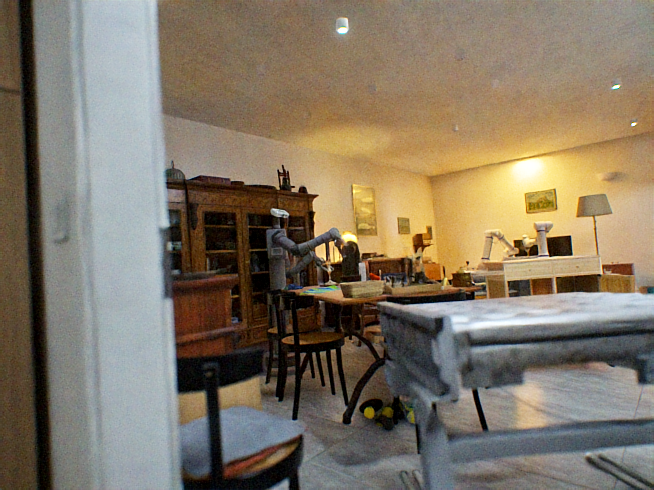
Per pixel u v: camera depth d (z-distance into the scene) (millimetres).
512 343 1091
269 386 3340
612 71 4180
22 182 922
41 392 980
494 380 1002
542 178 7670
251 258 4975
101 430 748
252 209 4677
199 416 1438
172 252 3970
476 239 8493
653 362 989
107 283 777
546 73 4114
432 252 8907
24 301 907
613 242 6971
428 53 3532
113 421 765
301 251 3363
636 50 3753
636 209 6761
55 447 918
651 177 6630
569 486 1666
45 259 946
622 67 4100
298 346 2636
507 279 3195
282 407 2827
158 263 855
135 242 822
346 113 4837
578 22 3208
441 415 2490
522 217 7907
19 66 936
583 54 3758
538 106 5068
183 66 3456
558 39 3451
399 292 2359
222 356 1011
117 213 801
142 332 818
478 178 8449
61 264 875
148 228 845
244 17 2838
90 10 794
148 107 866
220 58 3368
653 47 3718
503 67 3909
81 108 779
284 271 3905
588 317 1044
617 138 6915
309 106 4539
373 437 2252
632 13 3135
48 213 928
